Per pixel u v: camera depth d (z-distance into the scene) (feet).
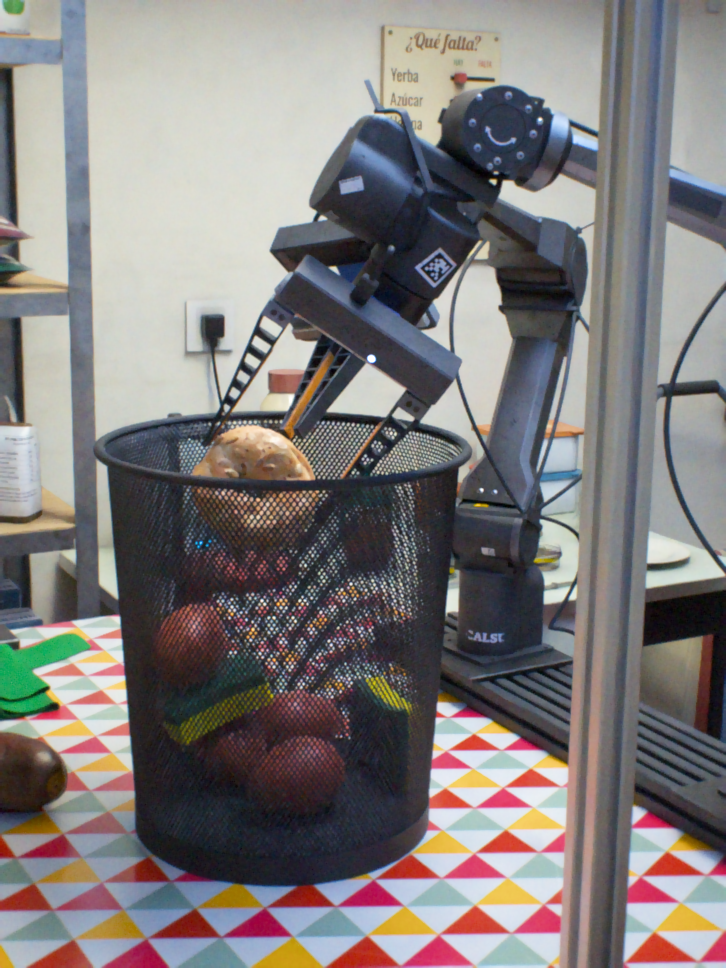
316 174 8.150
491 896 3.482
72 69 6.127
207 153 7.823
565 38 8.755
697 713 8.865
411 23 8.250
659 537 8.310
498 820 3.886
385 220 3.100
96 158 7.543
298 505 3.269
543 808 3.963
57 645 5.148
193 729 3.466
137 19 7.506
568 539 8.235
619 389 1.783
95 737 4.402
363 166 3.061
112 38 7.463
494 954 3.226
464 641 4.819
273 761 3.433
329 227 3.747
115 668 5.001
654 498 9.779
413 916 3.383
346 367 3.662
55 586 7.884
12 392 7.542
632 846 3.749
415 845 3.720
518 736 4.460
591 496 1.848
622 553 1.835
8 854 3.654
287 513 3.423
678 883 3.559
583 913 1.941
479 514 4.747
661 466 9.755
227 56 7.773
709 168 9.464
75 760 4.231
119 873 3.566
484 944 3.267
